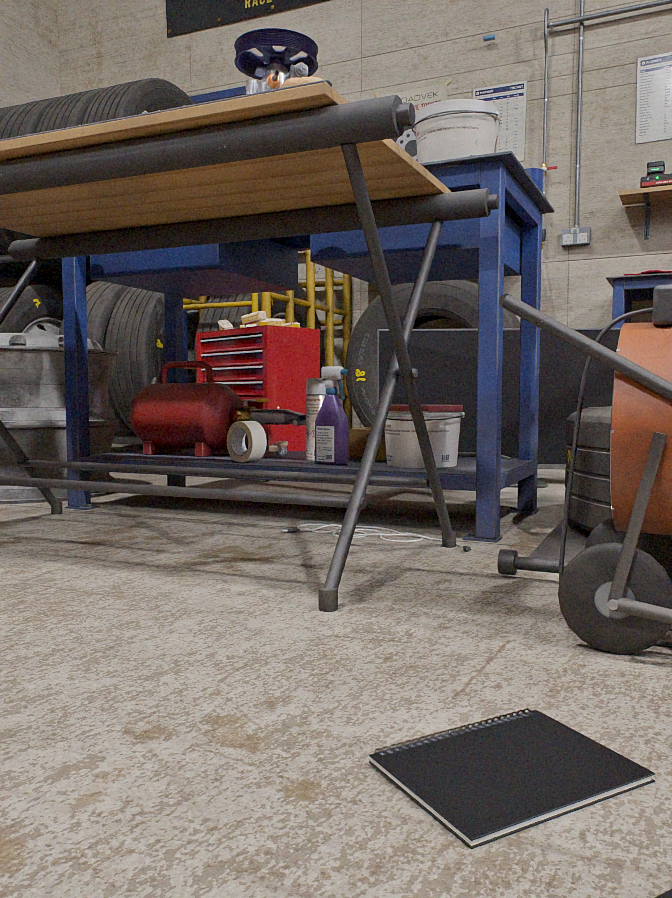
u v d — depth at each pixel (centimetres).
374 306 423.9
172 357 276.3
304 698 87.3
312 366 320.3
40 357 247.9
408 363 144.3
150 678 93.5
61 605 126.3
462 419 300.0
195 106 124.4
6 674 95.1
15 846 59.0
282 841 59.4
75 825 61.7
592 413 180.0
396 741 76.5
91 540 183.3
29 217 194.4
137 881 54.7
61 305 498.8
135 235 202.3
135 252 227.3
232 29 487.3
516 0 414.6
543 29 409.7
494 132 189.2
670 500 100.4
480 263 178.9
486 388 180.0
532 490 225.6
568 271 411.1
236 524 206.2
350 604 126.7
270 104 118.9
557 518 217.2
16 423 245.0
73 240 211.2
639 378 98.2
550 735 75.6
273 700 86.7
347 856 57.5
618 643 101.7
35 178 142.8
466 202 165.4
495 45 420.4
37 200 177.6
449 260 202.0
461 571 150.8
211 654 102.1
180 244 198.8
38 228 207.0
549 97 410.3
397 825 61.6
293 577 145.6
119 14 522.5
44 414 249.6
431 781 66.6
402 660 99.8
